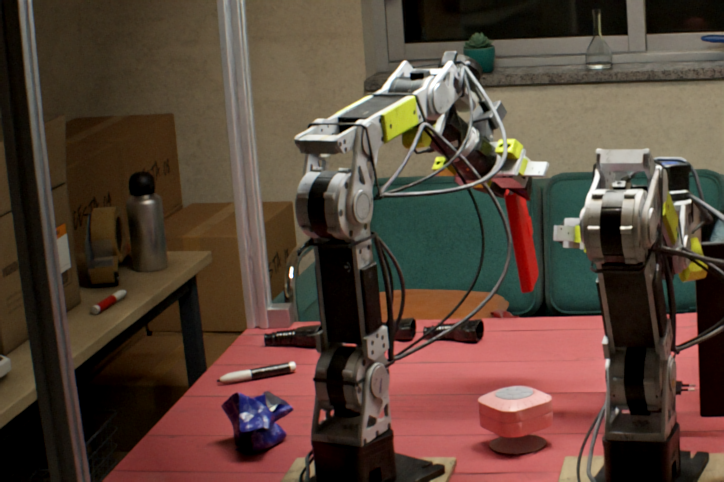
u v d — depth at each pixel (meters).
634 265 1.961
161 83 4.382
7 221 2.750
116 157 3.845
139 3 4.339
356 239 2.039
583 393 2.486
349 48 4.305
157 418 3.587
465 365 2.644
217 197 4.436
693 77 4.202
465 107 2.306
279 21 4.309
